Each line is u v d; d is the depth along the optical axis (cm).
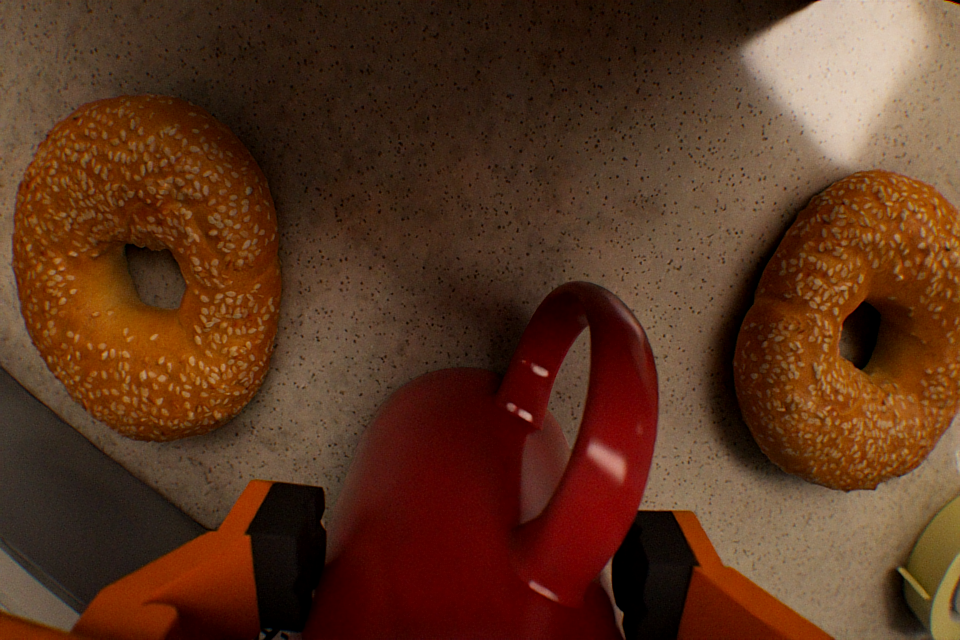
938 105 14.3
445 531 9.5
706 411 17.1
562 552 8.4
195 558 7.8
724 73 14.3
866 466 14.7
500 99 14.5
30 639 5.0
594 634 8.5
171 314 14.6
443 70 14.3
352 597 8.7
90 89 14.2
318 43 14.0
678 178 15.1
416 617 7.8
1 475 13.8
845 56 14.0
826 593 19.3
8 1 13.3
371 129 14.7
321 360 16.5
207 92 14.3
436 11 13.8
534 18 13.9
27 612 13.3
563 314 13.7
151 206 12.7
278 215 15.3
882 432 14.5
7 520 13.0
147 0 13.6
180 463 17.5
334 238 15.5
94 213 12.8
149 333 14.1
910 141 14.7
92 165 12.2
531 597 8.4
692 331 16.3
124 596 6.8
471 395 14.6
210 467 17.6
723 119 14.6
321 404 16.9
